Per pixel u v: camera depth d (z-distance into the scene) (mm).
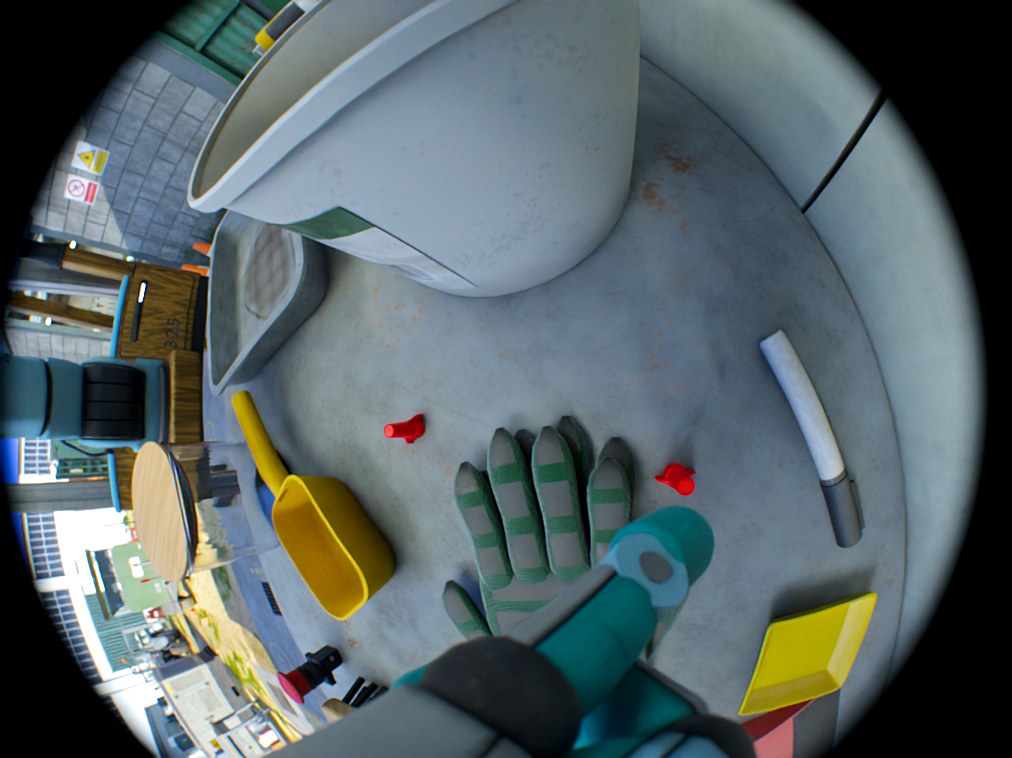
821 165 81
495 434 172
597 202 120
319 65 112
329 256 260
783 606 110
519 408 182
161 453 163
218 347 292
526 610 153
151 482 162
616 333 163
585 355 170
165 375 321
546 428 161
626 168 118
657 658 137
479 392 193
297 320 251
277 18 190
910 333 66
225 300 317
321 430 248
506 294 189
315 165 56
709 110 136
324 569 211
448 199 84
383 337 224
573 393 171
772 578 117
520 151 73
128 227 1346
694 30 88
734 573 127
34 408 97
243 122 99
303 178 59
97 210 969
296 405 264
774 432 126
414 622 205
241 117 97
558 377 175
